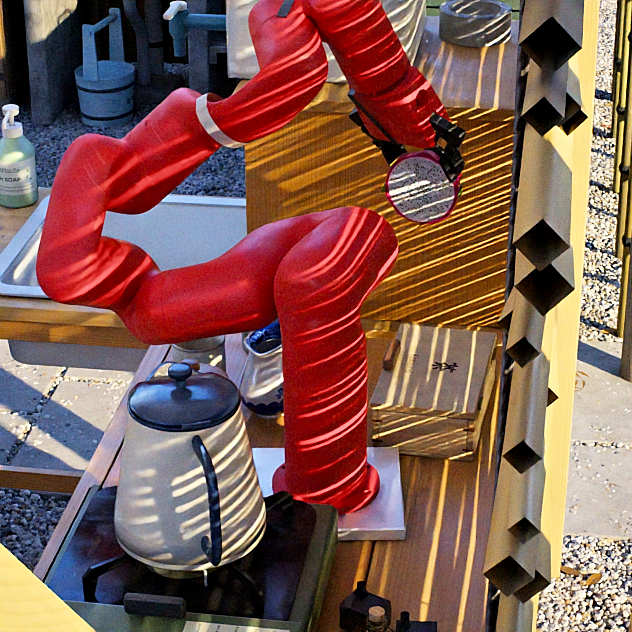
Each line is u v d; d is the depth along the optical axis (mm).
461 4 2479
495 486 267
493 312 2320
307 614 1597
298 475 1841
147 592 1617
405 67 1859
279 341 2109
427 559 1787
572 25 192
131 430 1579
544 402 222
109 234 2770
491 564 218
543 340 236
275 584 1630
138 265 1905
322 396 1782
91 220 1823
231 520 1592
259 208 2302
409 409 1954
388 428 1972
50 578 1645
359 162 2249
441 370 2032
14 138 2699
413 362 2051
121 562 1619
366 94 1888
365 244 1769
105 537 1704
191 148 1854
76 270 1826
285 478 1878
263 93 1766
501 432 261
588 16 2523
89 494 1786
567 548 3085
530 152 222
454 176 1967
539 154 218
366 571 1771
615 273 4183
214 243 2747
